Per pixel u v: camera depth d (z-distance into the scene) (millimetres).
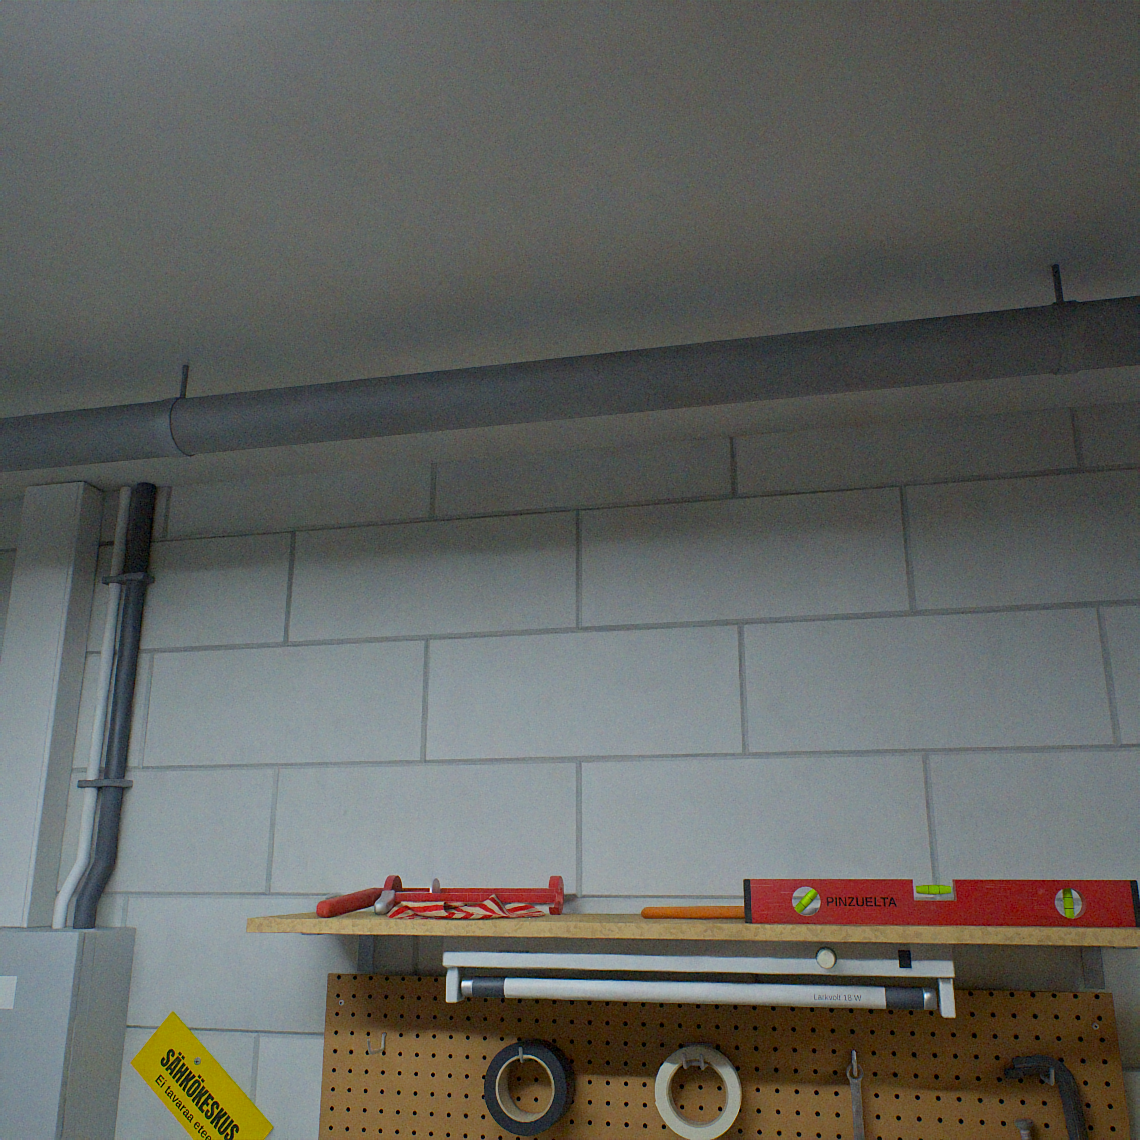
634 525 1692
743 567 1634
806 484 1645
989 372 1186
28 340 1383
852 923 1281
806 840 1511
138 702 1815
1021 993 1380
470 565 1739
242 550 1845
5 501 1990
